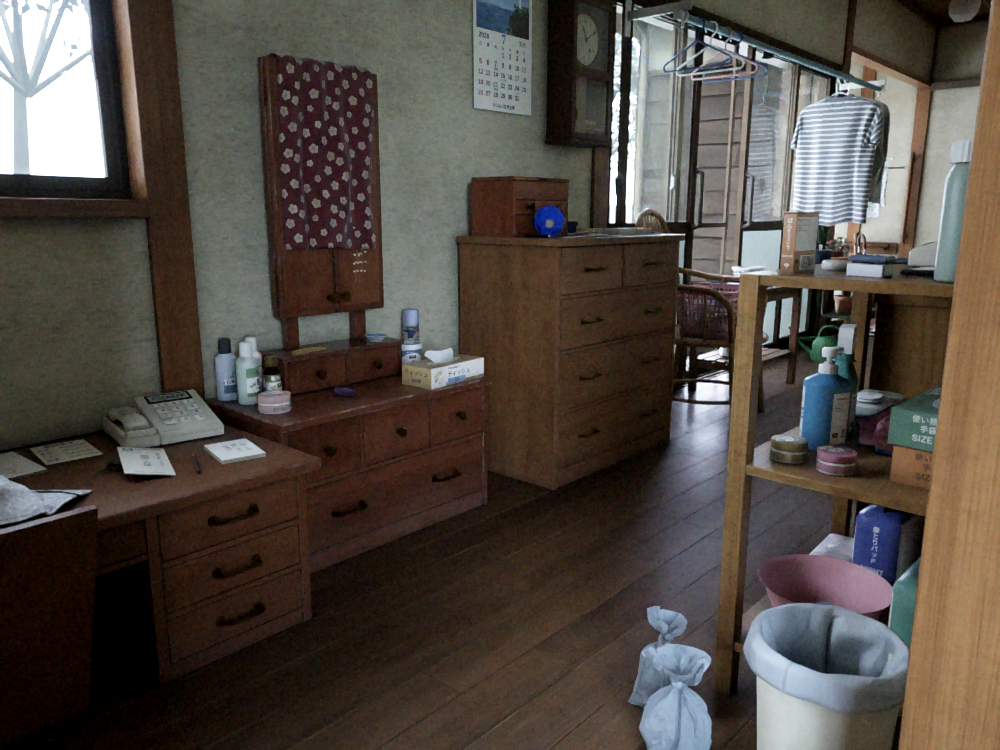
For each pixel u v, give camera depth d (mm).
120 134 2014
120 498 1521
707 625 1837
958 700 879
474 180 2747
